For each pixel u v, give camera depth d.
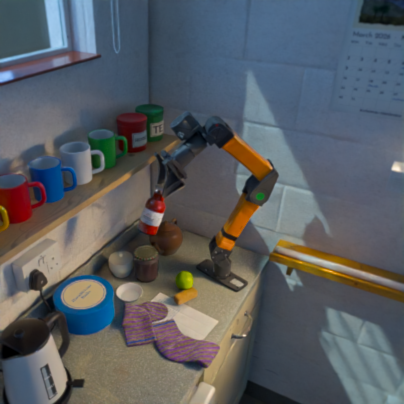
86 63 1.260
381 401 1.788
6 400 1.107
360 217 1.447
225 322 1.377
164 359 1.248
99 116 1.387
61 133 1.246
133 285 1.495
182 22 1.424
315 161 1.432
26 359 0.990
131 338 1.304
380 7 1.135
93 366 1.224
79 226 1.456
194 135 1.260
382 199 1.382
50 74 1.149
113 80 1.397
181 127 1.222
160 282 1.538
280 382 2.037
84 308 1.290
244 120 1.487
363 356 1.721
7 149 1.090
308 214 1.534
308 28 1.249
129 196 1.691
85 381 1.181
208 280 1.551
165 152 1.256
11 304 1.275
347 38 1.208
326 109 1.333
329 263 1.476
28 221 1.019
